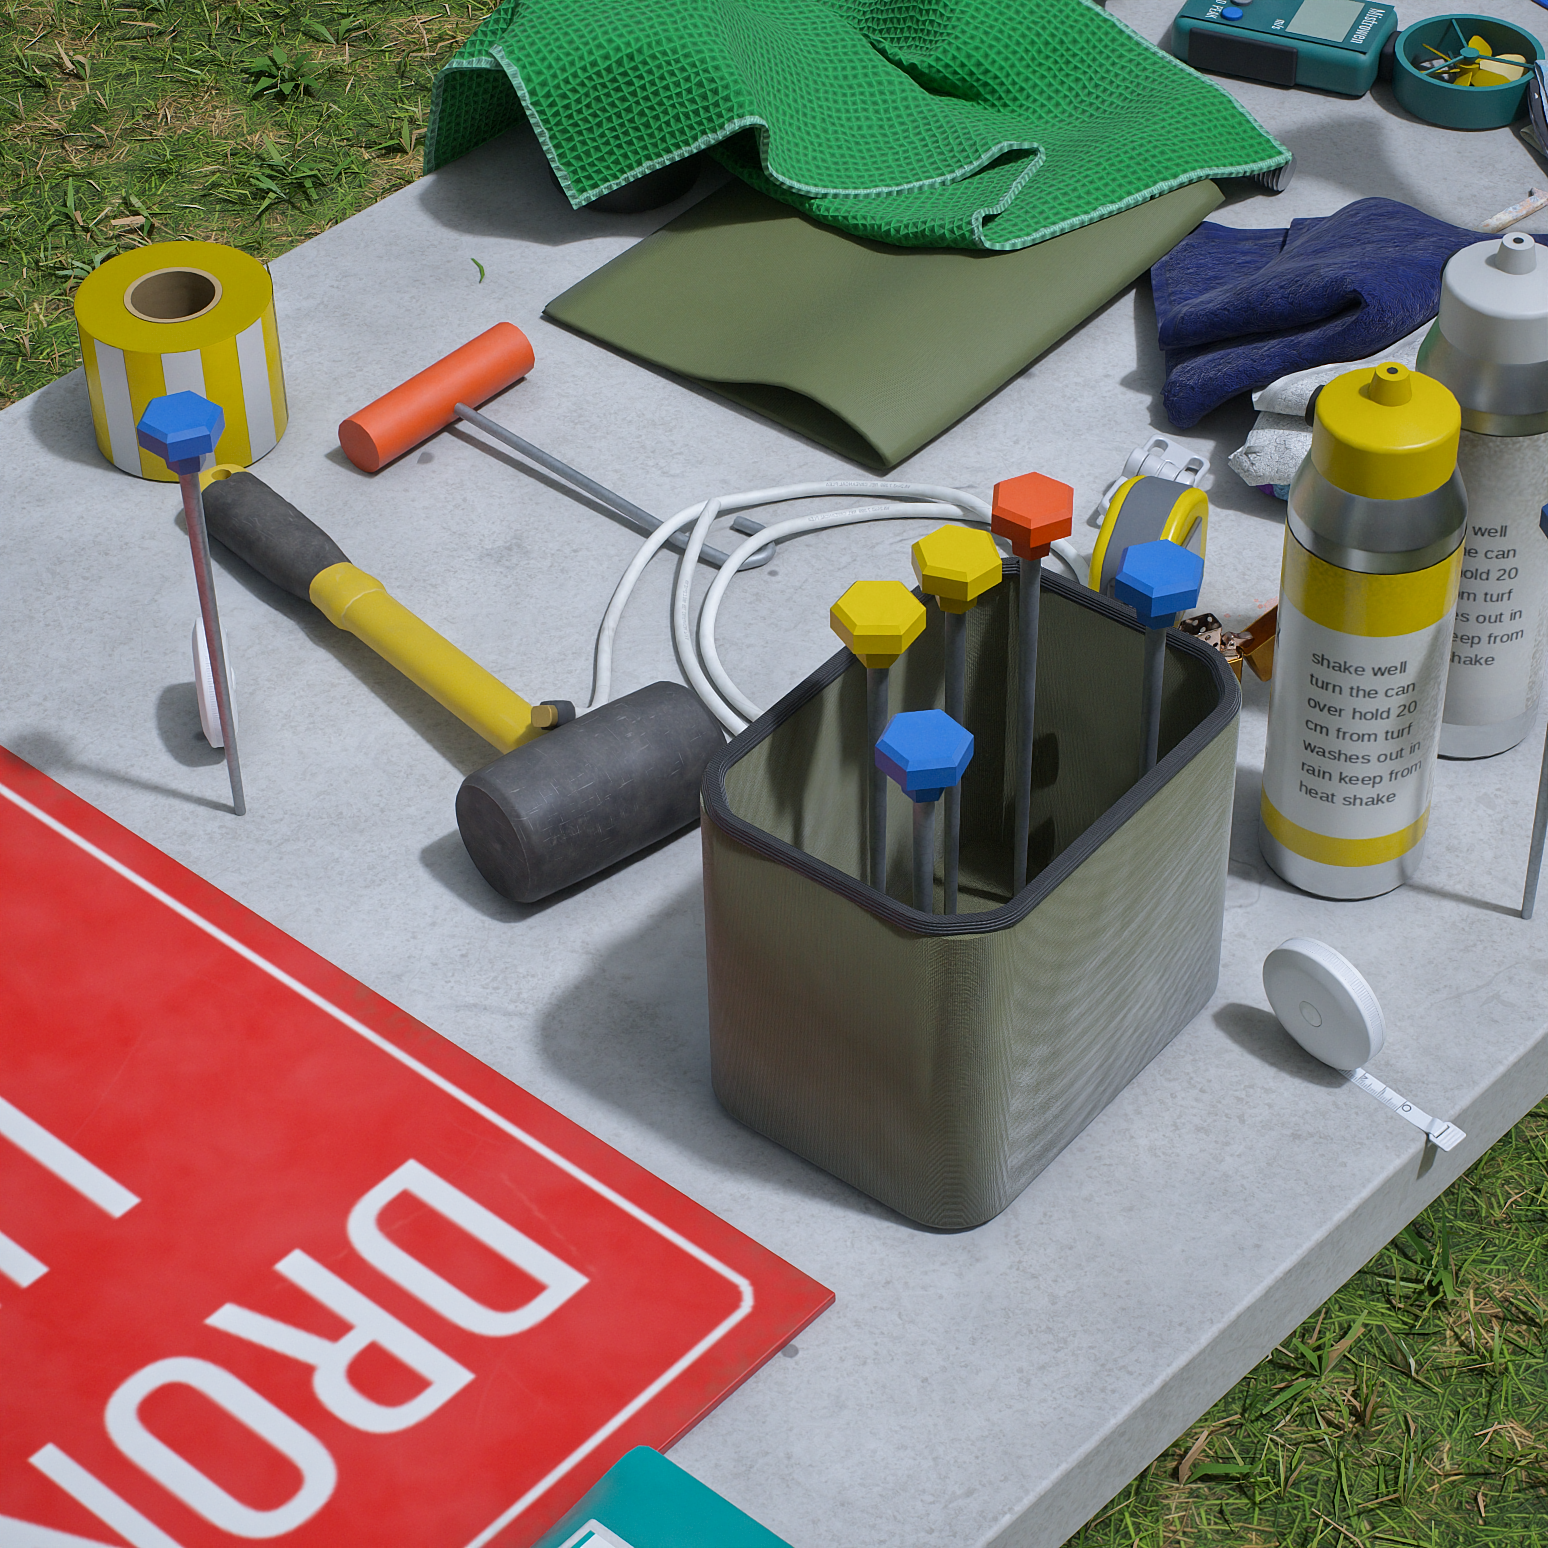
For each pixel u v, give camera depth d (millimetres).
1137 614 1325
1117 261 1783
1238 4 1948
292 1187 1375
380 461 1695
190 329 1668
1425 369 1447
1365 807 1450
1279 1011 1418
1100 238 1788
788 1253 1354
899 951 1275
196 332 1666
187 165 3277
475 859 1495
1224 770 1356
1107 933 1332
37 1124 1400
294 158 3279
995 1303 1334
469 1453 1282
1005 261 1772
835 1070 1338
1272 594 1629
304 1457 1282
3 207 3233
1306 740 1438
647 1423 1290
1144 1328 1324
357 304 1807
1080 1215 1365
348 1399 1300
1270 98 1932
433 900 1495
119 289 1692
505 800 1456
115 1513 1265
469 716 1536
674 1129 1400
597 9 1806
